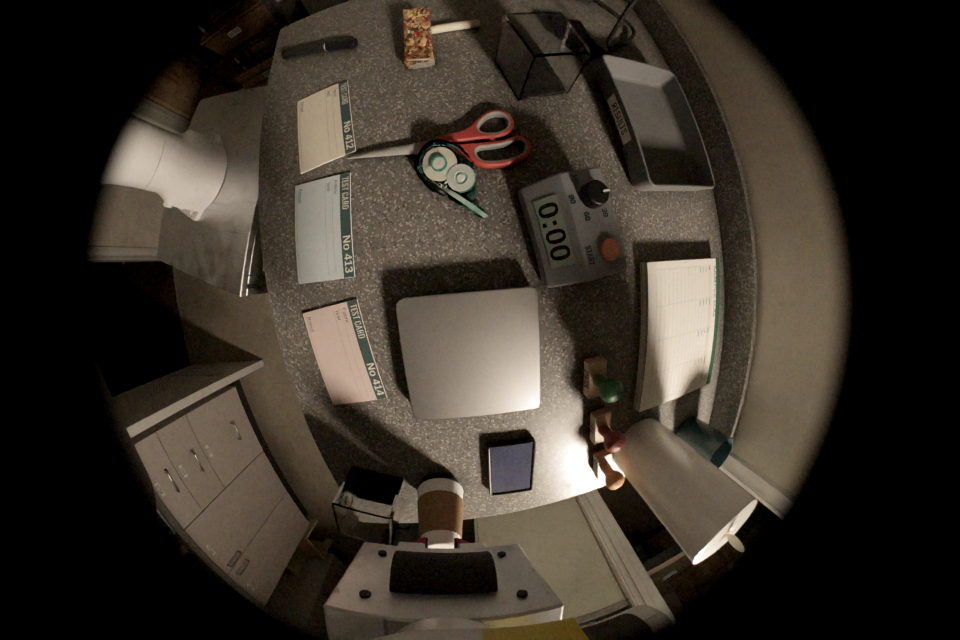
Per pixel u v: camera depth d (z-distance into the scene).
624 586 0.458
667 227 0.264
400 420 0.278
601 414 0.268
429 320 0.246
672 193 0.259
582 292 0.269
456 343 0.250
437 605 0.061
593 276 0.217
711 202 0.262
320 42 0.216
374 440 0.281
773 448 0.161
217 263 0.316
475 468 0.290
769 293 0.199
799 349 0.146
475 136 0.236
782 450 0.143
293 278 0.256
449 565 0.085
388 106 0.238
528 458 0.280
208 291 1.070
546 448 0.290
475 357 0.252
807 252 0.127
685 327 0.263
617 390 0.219
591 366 0.258
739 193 0.211
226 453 0.806
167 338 1.084
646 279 0.257
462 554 0.096
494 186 0.253
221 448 0.787
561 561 0.712
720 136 0.208
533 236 0.245
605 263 0.216
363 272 0.258
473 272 0.262
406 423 0.279
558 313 0.270
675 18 0.165
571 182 0.207
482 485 0.294
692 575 0.737
